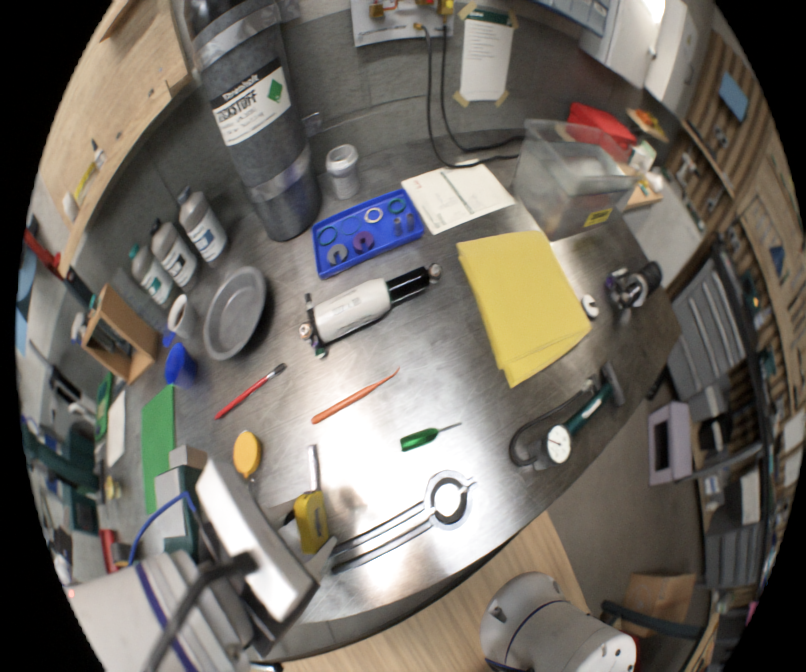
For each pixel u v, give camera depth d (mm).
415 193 468
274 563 97
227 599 93
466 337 355
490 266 387
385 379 329
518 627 261
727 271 448
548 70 456
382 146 532
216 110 203
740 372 527
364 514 274
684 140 663
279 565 99
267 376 329
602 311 370
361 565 250
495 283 375
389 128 502
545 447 253
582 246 426
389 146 539
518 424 309
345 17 272
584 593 805
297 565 113
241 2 108
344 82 377
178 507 161
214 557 109
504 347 336
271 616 108
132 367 328
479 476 288
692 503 801
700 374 761
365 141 504
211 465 110
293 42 267
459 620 352
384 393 329
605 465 1057
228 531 98
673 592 431
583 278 396
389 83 415
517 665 200
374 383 334
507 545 405
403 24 308
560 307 360
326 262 406
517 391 325
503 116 564
